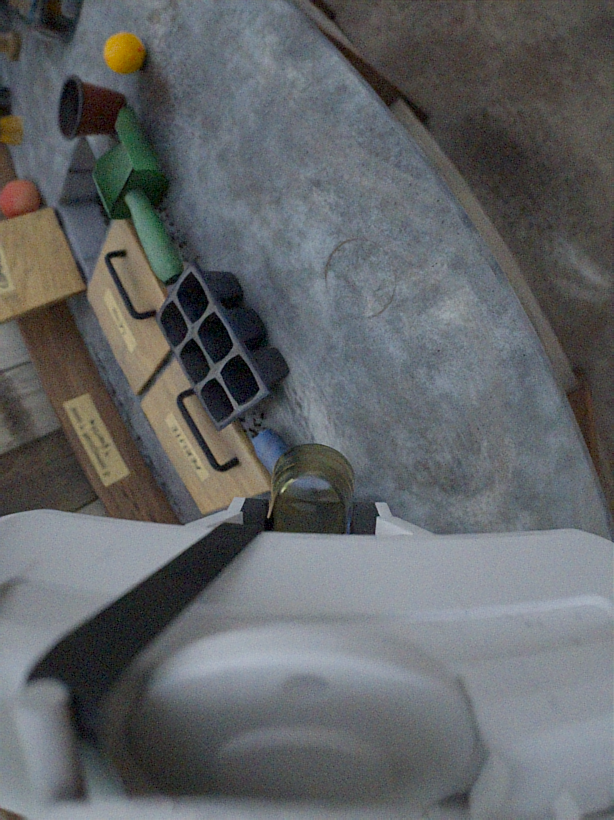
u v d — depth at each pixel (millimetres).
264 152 277
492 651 63
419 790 52
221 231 338
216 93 277
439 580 84
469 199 735
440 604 75
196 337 338
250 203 306
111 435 606
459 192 741
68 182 491
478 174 852
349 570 89
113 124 349
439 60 760
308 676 54
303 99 239
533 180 779
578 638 63
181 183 343
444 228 227
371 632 70
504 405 249
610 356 830
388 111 223
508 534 107
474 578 84
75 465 580
